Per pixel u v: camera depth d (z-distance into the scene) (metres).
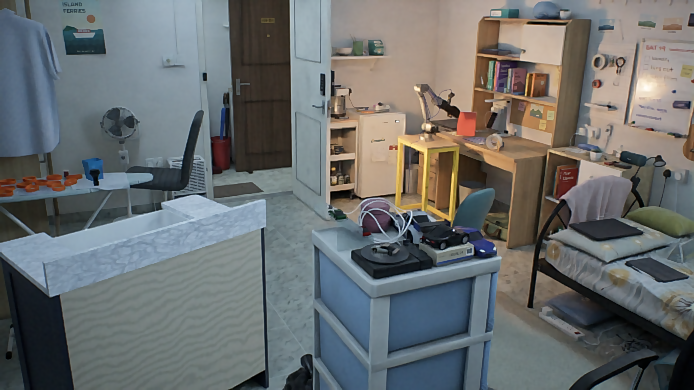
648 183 3.934
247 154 6.537
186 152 4.206
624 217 3.808
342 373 1.704
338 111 5.484
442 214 4.902
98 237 2.574
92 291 2.047
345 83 5.721
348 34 5.589
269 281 3.951
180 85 5.047
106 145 4.924
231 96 6.565
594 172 3.974
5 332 3.284
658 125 3.854
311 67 4.973
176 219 2.747
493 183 5.490
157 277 2.235
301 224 5.006
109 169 4.989
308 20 4.911
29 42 2.897
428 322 1.558
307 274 4.064
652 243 3.281
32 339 2.262
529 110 4.916
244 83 6.233
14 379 2.873
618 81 4.080
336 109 5.474
